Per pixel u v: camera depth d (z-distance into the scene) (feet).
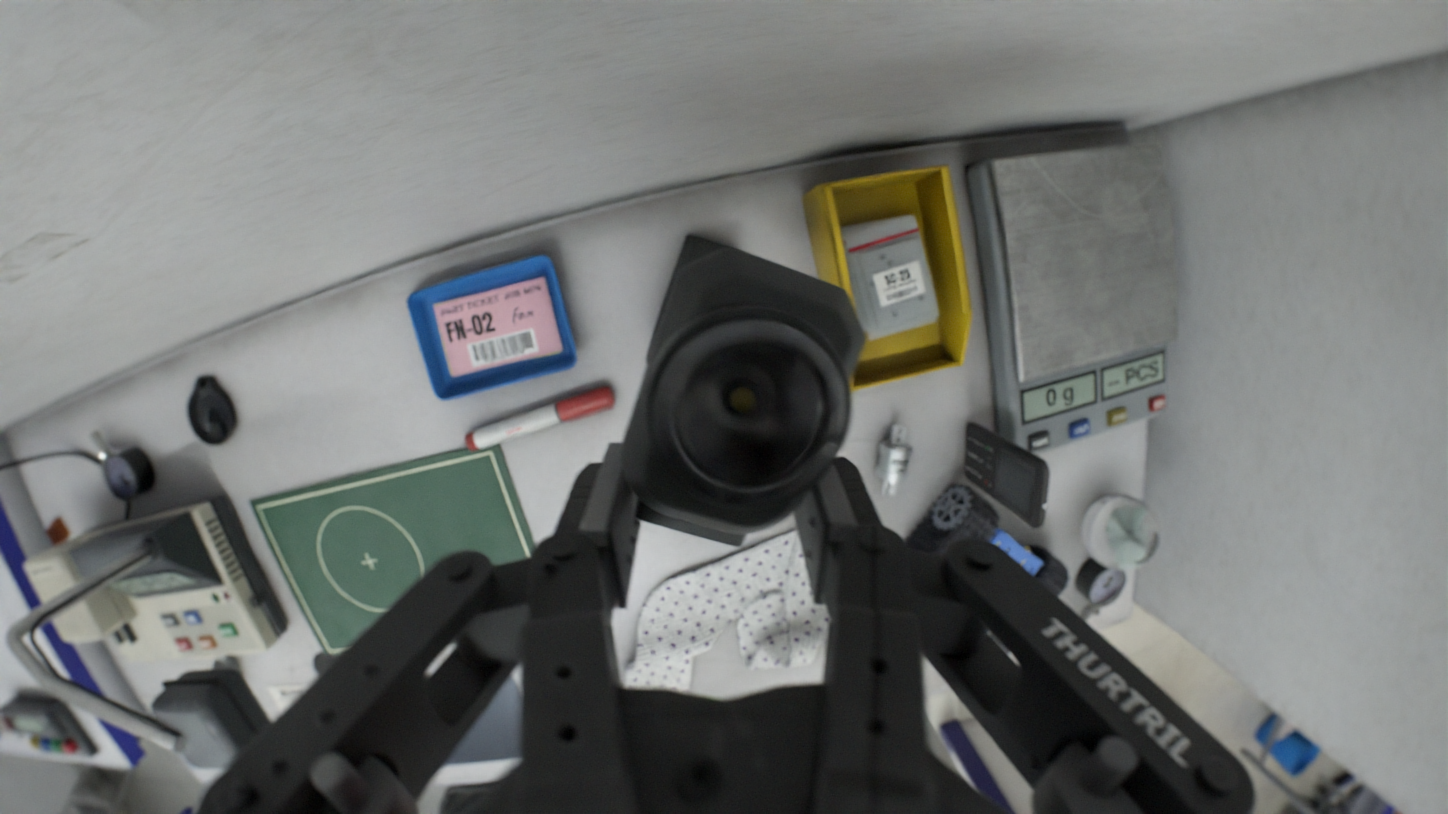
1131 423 1.456
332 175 0.565
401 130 0.514
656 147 0.904
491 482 1.477
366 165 0.576
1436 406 0.717
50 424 1.318
